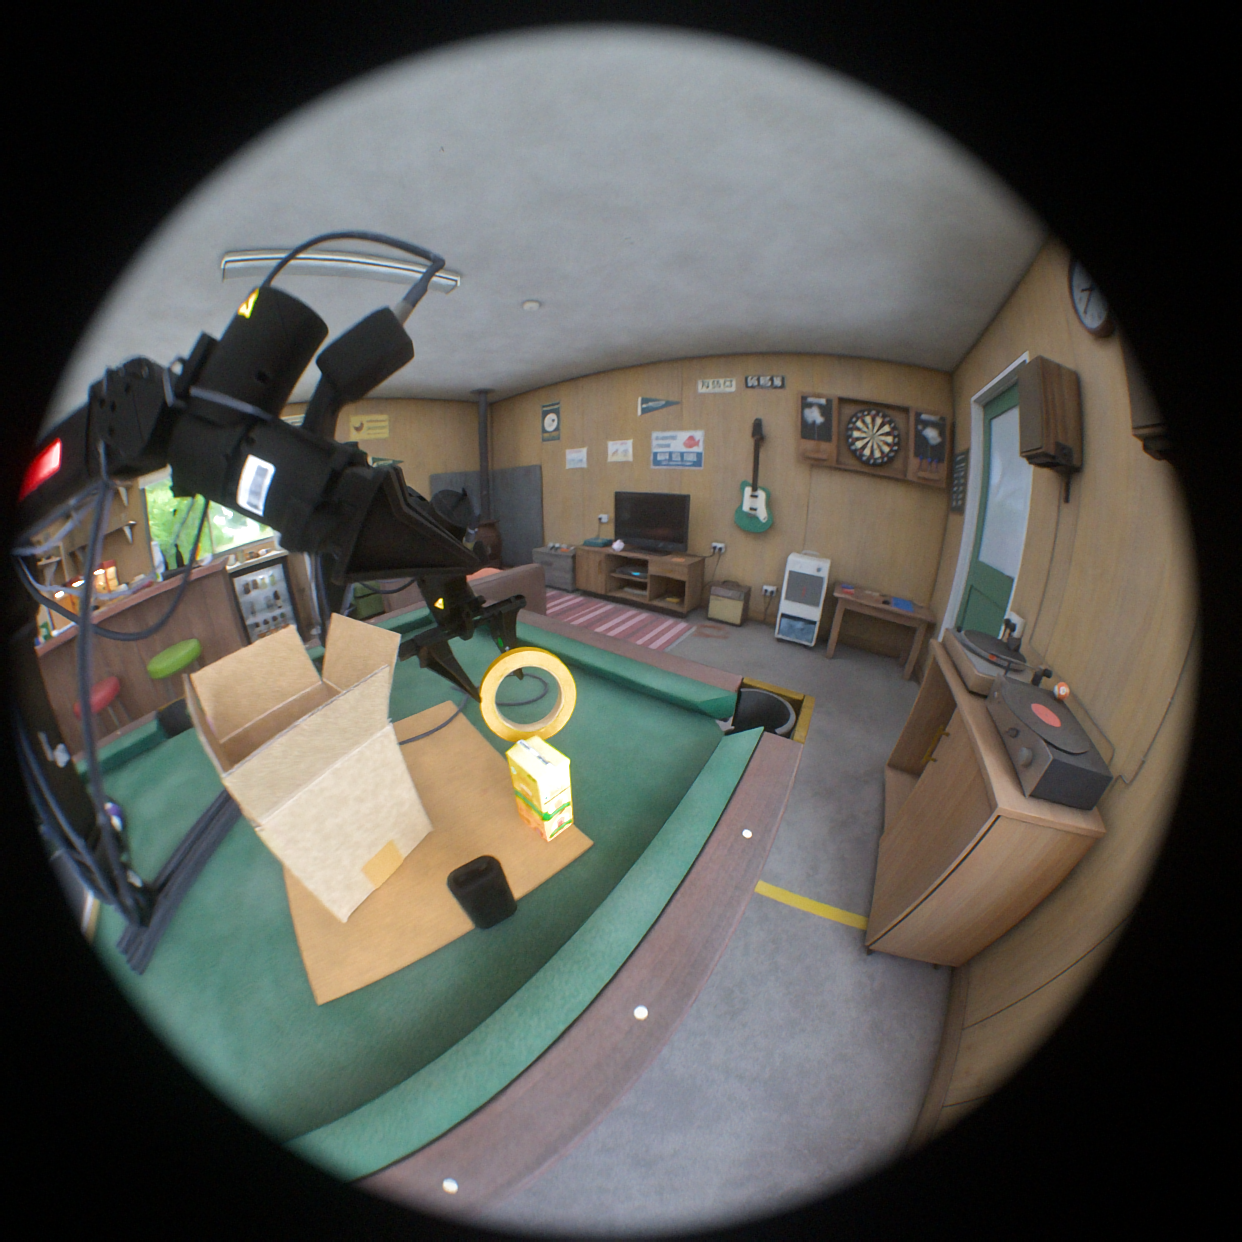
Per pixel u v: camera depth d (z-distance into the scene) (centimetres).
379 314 10.3
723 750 42.7
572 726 54.3
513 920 25.9
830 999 51.0
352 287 96.2
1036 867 25.0
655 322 192.8
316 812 20.0
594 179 58.8
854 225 53.5
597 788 42.6
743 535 293.3
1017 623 76.1
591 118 28.6
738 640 273.4
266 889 21.0
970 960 35.4
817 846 103.5
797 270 100.0
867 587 238.7
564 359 273.8
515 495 444.4
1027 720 36.8
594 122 30.4
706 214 74.8
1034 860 25.7
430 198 55.1
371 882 25.0
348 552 13.7
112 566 94.7
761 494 261.9
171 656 78.1
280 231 35.0
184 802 25.1
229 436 9.0
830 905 80.3
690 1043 49.0
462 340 203.9
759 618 307.9
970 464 129.0
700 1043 48.5
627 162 49.4
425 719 53.6
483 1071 10.6
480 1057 11.6
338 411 13.7
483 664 72.3
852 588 232.4
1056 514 50.1
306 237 46.6
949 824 49.9
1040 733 32.3
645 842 34.9
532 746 34.3
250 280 49.7
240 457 10.3
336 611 54.8
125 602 61.6
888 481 201.4
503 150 39.3
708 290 140.3
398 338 11.4
